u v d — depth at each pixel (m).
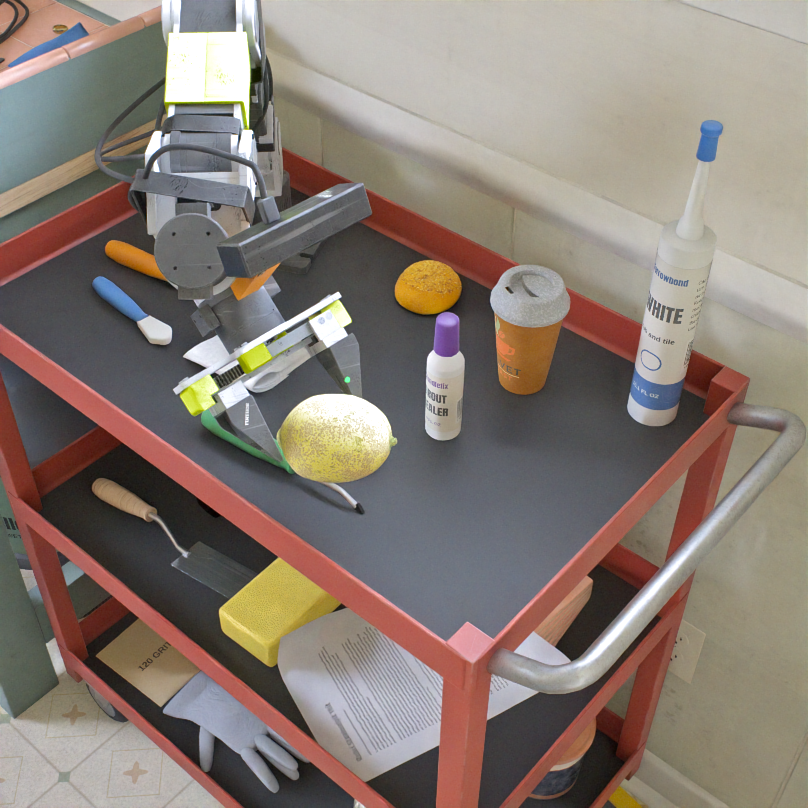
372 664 1.323
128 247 1.315
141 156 0.983
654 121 1.123
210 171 0.931
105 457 1.561
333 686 1.301
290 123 1.496
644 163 1.157
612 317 1.208
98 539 1.456
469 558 1.017
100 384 1.179
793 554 1.296
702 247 1.000
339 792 1.562
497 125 1.262
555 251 1.298
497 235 1.347
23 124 1.308
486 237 1.361
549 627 1.322
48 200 1.410
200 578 1.401
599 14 1.101
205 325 0.940
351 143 1.436
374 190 1.453
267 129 1.228
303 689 1.298
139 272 1.318
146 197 0.905
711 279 1.150
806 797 1.511
